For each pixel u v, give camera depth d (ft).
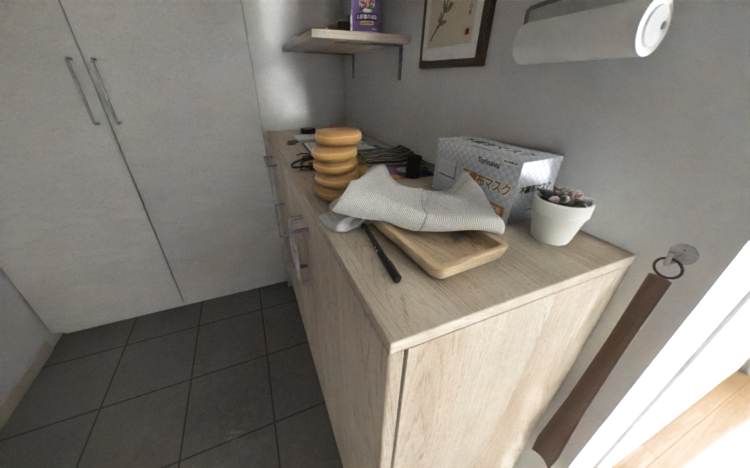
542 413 1.815
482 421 1.417
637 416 1.939
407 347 0.838
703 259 1.039
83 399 3.488
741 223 0.942
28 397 3.502
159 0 3.016
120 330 4.434
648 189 1.150
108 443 3.076
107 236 3.823
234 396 3.541
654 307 1.137
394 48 2.729
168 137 3.591
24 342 3.695
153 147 3.577
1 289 3.523
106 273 4.027
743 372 3.904
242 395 3.554
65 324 4.121
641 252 1.209
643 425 2.225
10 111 2.955
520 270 1.112
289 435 3.163
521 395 1.475
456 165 1.688
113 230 3.819
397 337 0.819
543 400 1.685
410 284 1.029
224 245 4.526
